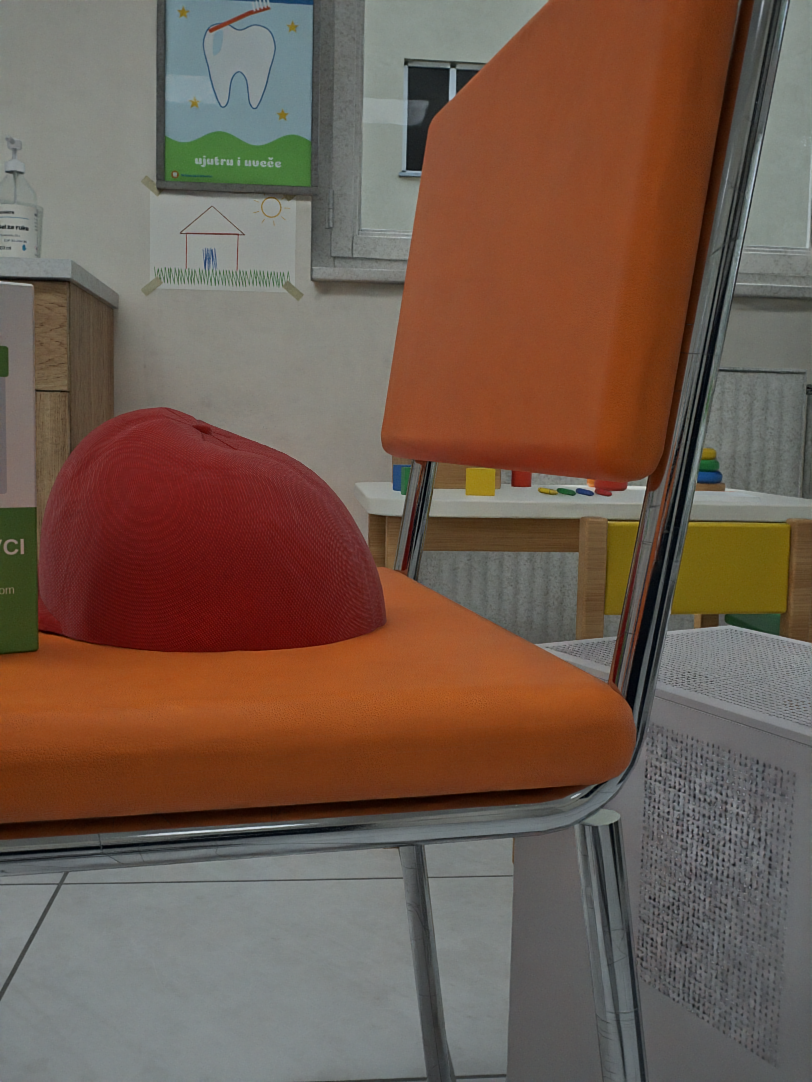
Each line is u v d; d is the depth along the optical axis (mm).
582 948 693
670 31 440
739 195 448
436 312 730
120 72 2155
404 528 851
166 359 2223
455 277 697
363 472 2287
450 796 455
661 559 459
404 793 437
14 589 495
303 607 530
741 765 569
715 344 454
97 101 2157
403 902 1351
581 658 706
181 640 510
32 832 409
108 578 519
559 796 463
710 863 591
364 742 426
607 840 467
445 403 680
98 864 414
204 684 447
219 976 1156
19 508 493
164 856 420
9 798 393
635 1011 478
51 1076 967
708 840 591
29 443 493
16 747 393
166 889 1373
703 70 437
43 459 1790
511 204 605
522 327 560
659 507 459
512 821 455
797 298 2331
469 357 643
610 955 473
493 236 630
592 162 498
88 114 2158
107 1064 989
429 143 817
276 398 2253
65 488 554
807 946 533
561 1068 716
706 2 435
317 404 2263
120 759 401
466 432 629
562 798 462
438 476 1741
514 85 630
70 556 536
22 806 396
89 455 555
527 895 745
